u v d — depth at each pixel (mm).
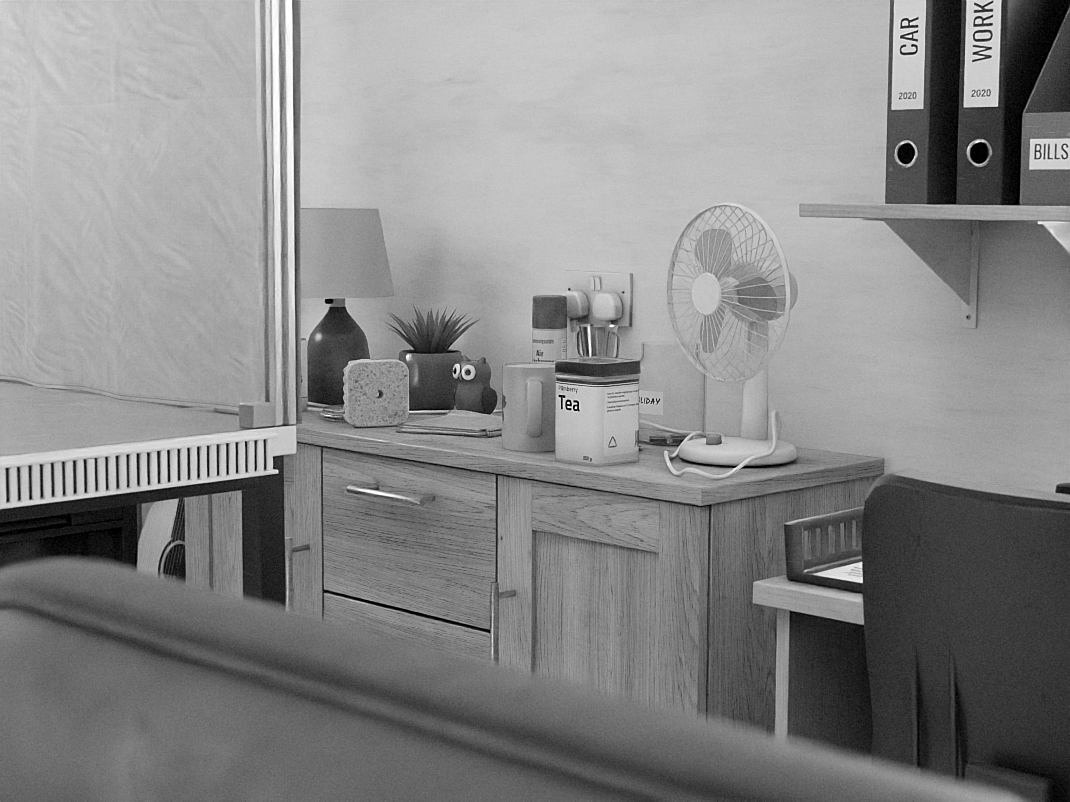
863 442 2753
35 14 2496
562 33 3120
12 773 701
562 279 3162
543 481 2648
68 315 2506
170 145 2303
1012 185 2289
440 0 3324
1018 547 1752
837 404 2781
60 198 2490
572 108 3117
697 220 2945
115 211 2390
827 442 2799
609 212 3075
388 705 599
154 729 650
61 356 2518
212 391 2313
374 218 3289
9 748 705
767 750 515
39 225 2514
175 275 2321
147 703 661
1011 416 2576
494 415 3183
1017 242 2550
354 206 3533
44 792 685
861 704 2260
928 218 2330
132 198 2359
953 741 1841
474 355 3330
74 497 1920
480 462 2717
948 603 1822
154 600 702
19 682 715
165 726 647
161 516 3614
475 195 3297
